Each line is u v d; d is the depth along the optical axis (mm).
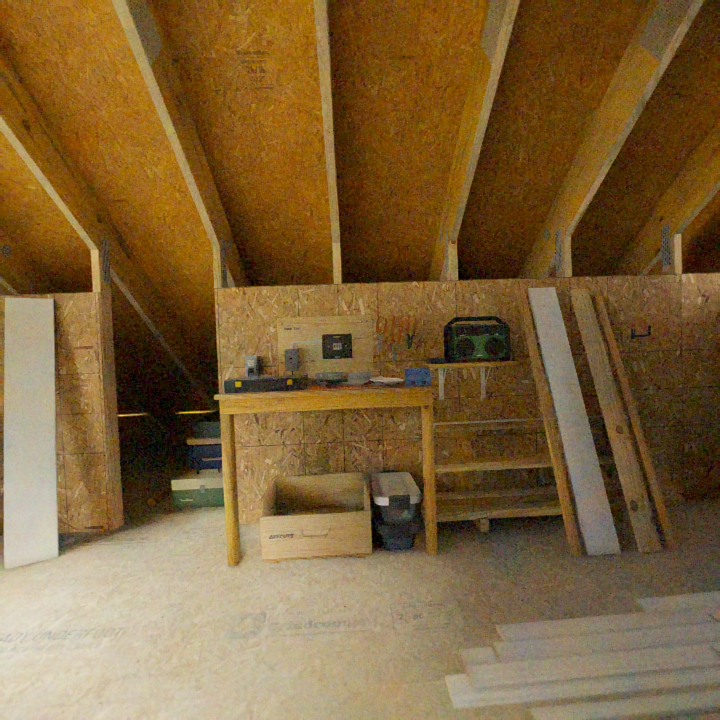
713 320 2037
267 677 1026
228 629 1215
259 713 921
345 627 1206
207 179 1800
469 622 1206
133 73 1494
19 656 1124
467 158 1648
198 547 1755
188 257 2290
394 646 1119
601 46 1499
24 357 1787
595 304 1985
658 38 1350
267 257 2324
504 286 1990
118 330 2835
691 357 2037
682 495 2054
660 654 1011
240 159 1809
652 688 938
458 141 1765
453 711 908
